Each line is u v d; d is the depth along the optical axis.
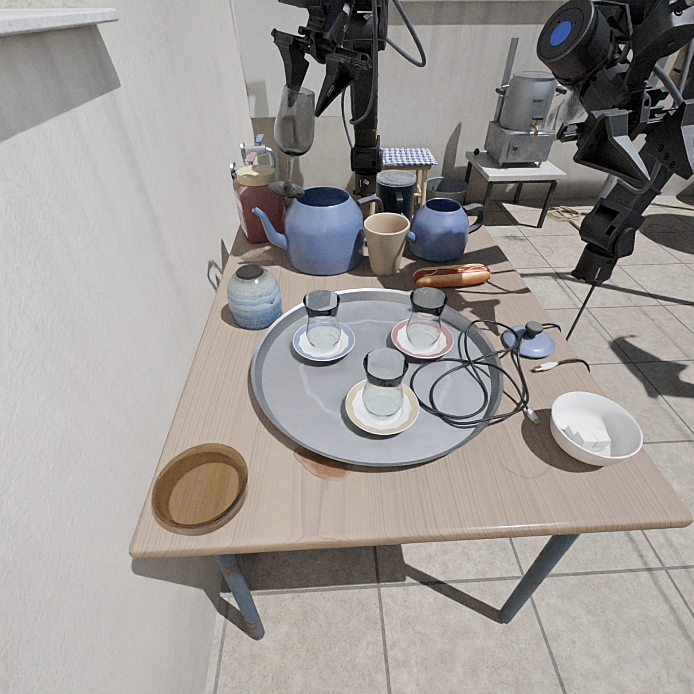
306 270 0.770
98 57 0.467
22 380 0.334
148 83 0.600
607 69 0.454
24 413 0.335
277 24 1.259
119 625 0.466
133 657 0.494
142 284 0.556
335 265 0.758
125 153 0.522
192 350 0.744
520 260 1.929
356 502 0.429
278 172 2.221
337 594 0.856
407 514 0.419
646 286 1.755
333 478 0.451
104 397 0.453
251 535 0.403
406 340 0.616
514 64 2.019
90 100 0.448
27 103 0.352
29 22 0.318
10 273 0.326
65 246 0.396
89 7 0.455
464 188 2.283
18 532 0.324
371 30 0.757
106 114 0.480
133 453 0.513
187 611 0.672
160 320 0.610
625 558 0.910
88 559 0.413
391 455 0.468
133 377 0.521
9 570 0.314
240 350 0.613
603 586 0.867
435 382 0.551
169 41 0.690
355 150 0.971
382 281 0.760
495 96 2.111
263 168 0.831
